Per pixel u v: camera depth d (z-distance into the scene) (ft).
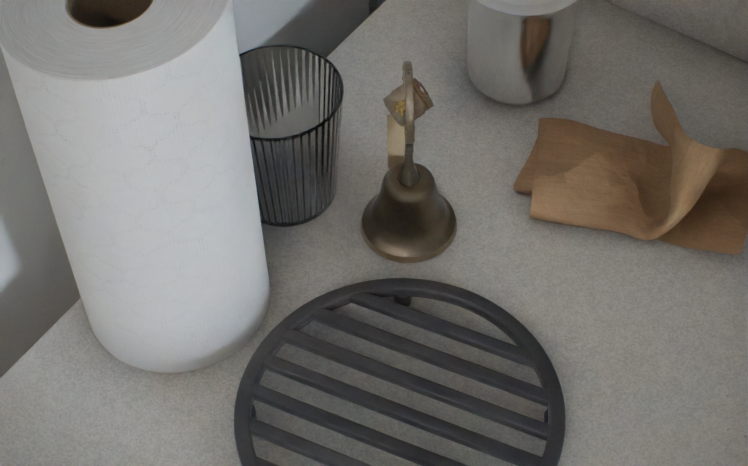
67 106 1.835
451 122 2.762
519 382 2.269
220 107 1.959
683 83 2.825
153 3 1.882
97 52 1.820
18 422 2.306
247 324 2.377
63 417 2.311
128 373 2.370
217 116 1.962
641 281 2.477
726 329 2.398
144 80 1.805
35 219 2.555
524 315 2.433
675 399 2.303
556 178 2.564
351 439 2.270
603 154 2.618
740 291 2.454
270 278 2.505
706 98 2.793
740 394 2.305
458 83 2.838
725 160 2.488
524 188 2.627
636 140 2.675
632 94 2.805
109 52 1.819
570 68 2.862
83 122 1.855
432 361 2.310
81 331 2.434
